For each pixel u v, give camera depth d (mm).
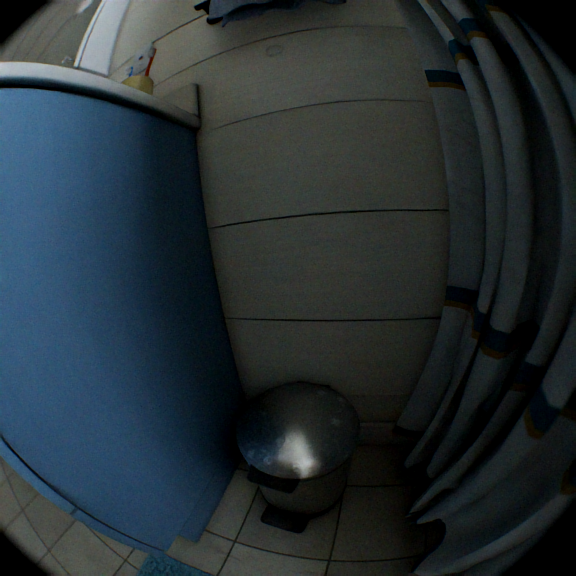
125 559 139
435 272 326
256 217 385
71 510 83
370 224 336
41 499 172
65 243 158
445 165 247
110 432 184
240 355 502
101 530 100
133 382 236
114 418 195
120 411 207
